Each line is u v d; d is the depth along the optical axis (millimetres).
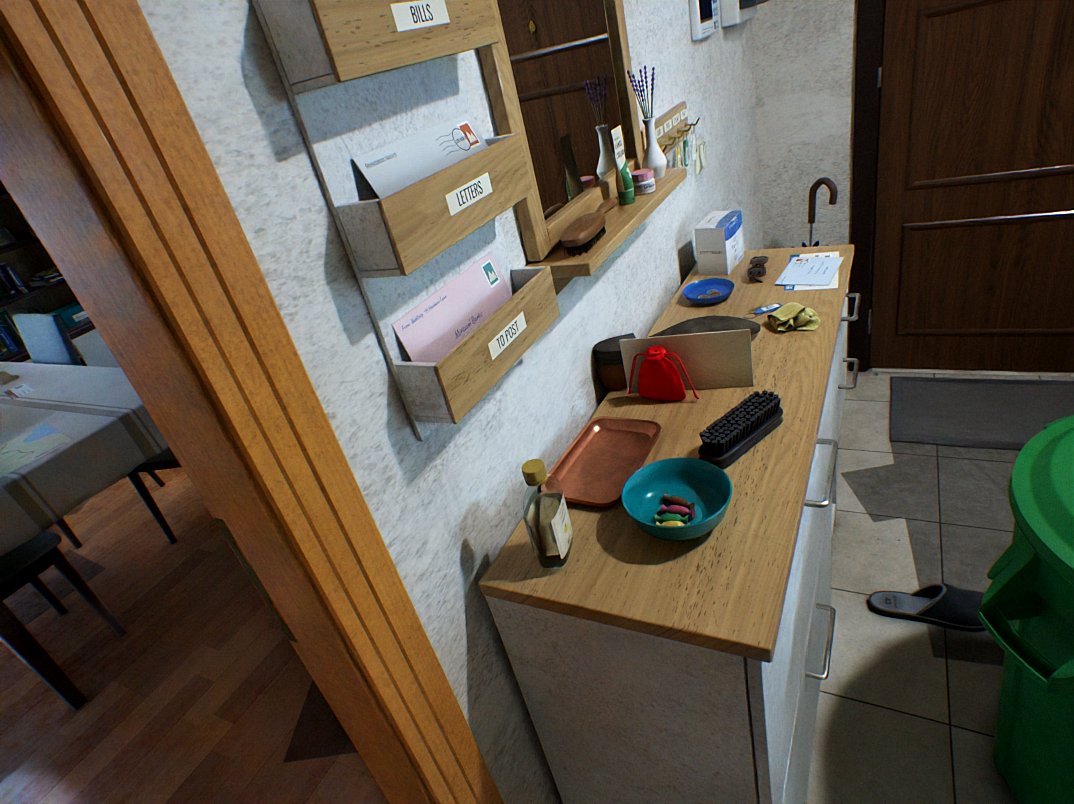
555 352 1047
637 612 743
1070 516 925
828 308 1289
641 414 1104
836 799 1336
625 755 926
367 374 675
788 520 815
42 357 2888
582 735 951
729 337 1065
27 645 1885
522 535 903
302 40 531
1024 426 2170
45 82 401
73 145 417
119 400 2139
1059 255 2183
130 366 535
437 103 739
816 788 1361
